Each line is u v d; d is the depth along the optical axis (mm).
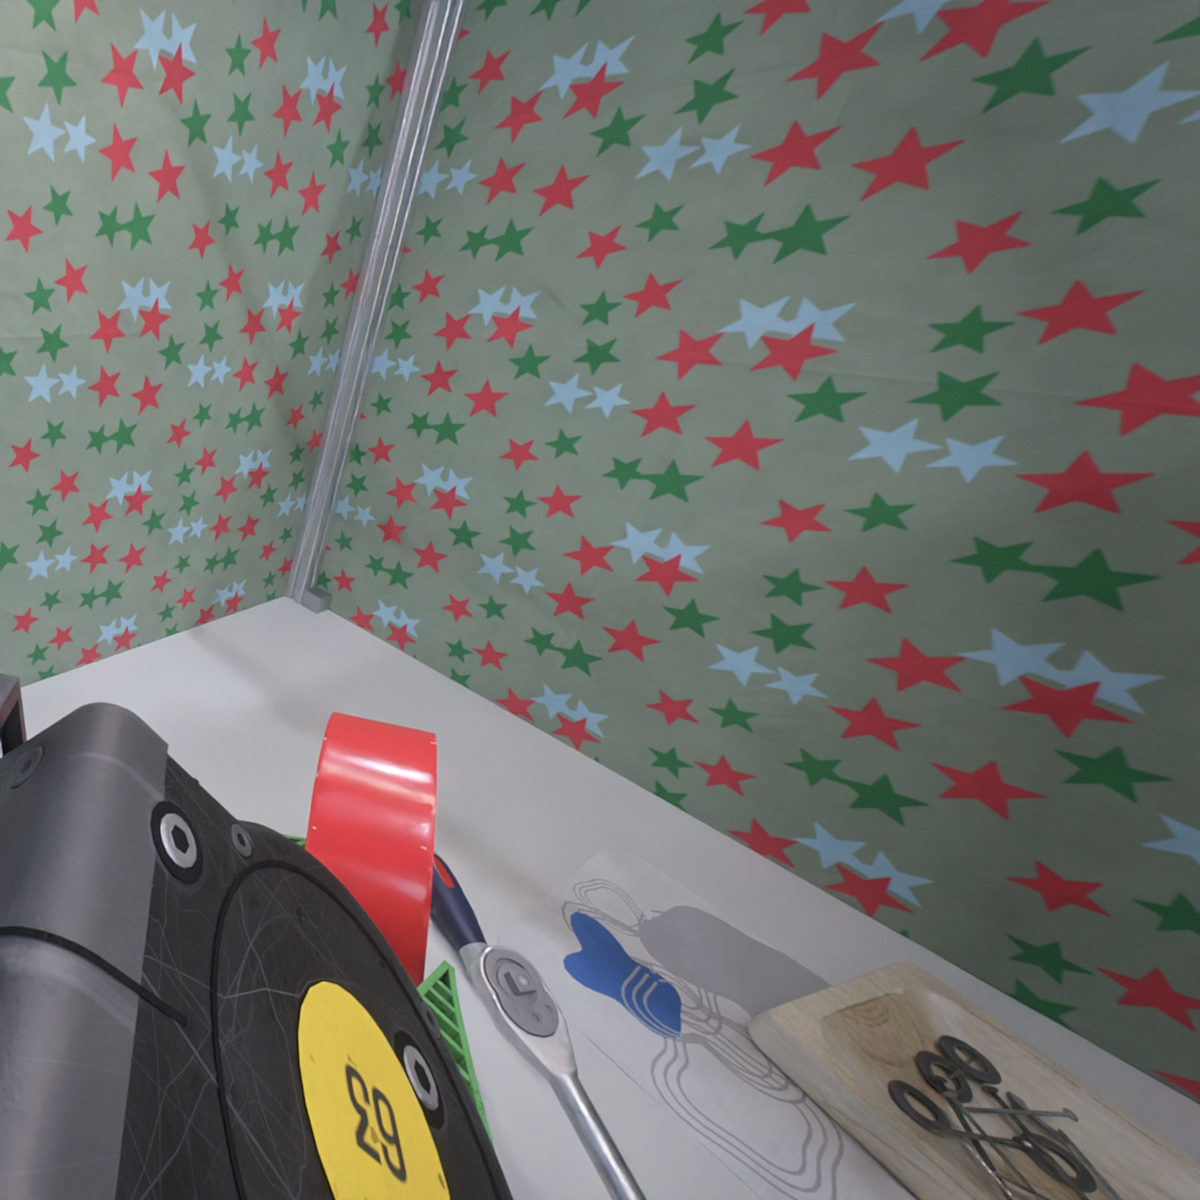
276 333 871
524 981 367
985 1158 420
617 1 634
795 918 602
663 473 676
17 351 675
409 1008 73
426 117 794
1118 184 430
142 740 68
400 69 788
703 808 704
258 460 968
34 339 680
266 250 798
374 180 845
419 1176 56
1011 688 509
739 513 630
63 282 669
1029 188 459
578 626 779
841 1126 453
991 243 477
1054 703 492
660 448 674
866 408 545
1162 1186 411
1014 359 478
